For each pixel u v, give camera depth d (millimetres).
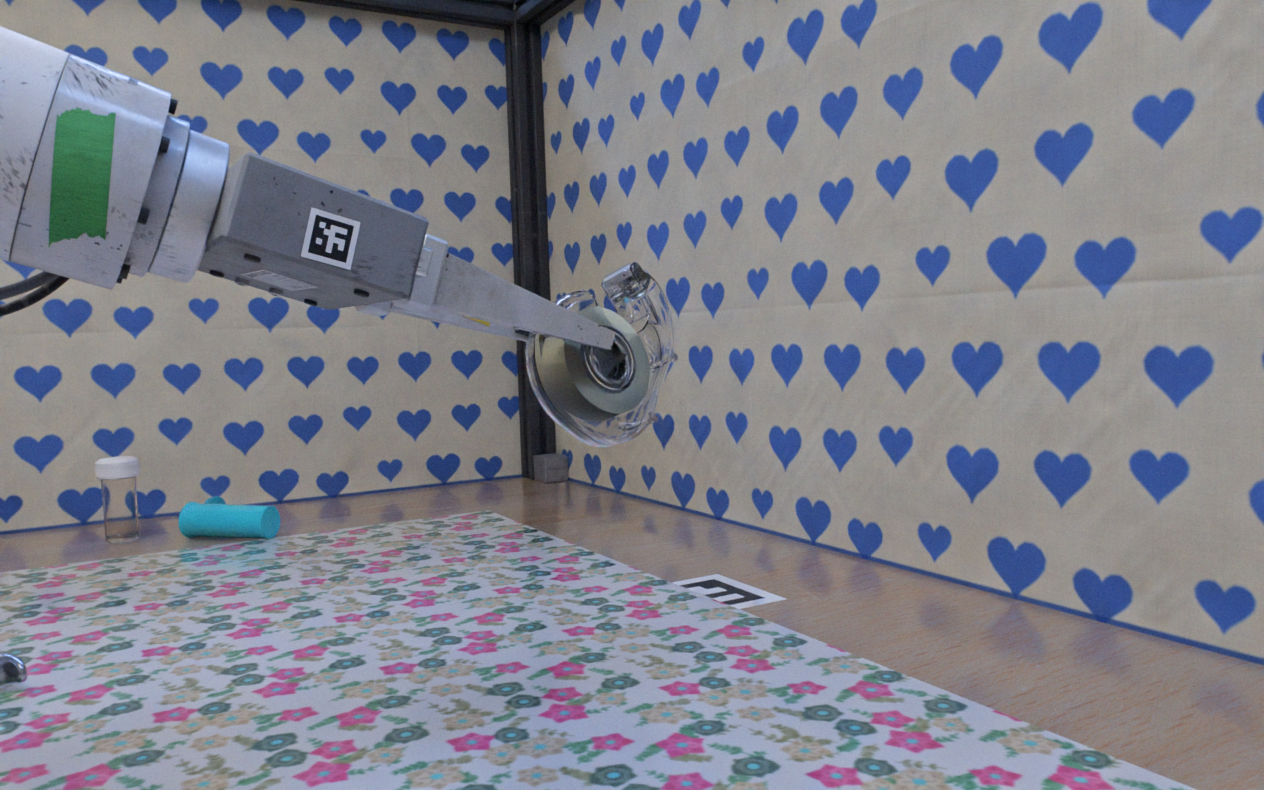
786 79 871
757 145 914
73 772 448
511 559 852
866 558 820
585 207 1232
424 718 499
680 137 1029
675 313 1060
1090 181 617
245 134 1166
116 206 325
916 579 751
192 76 1133
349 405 1246
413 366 1286
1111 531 620
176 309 1137
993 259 686
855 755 440
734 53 936
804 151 856
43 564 903
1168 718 475
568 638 624
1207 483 564
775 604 694
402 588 764
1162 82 572
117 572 850
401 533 984
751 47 912
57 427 1081
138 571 852
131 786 432
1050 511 658
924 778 415
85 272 341
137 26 1102
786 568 798
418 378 1291
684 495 1068
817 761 435
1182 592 581
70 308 1082
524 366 1340
